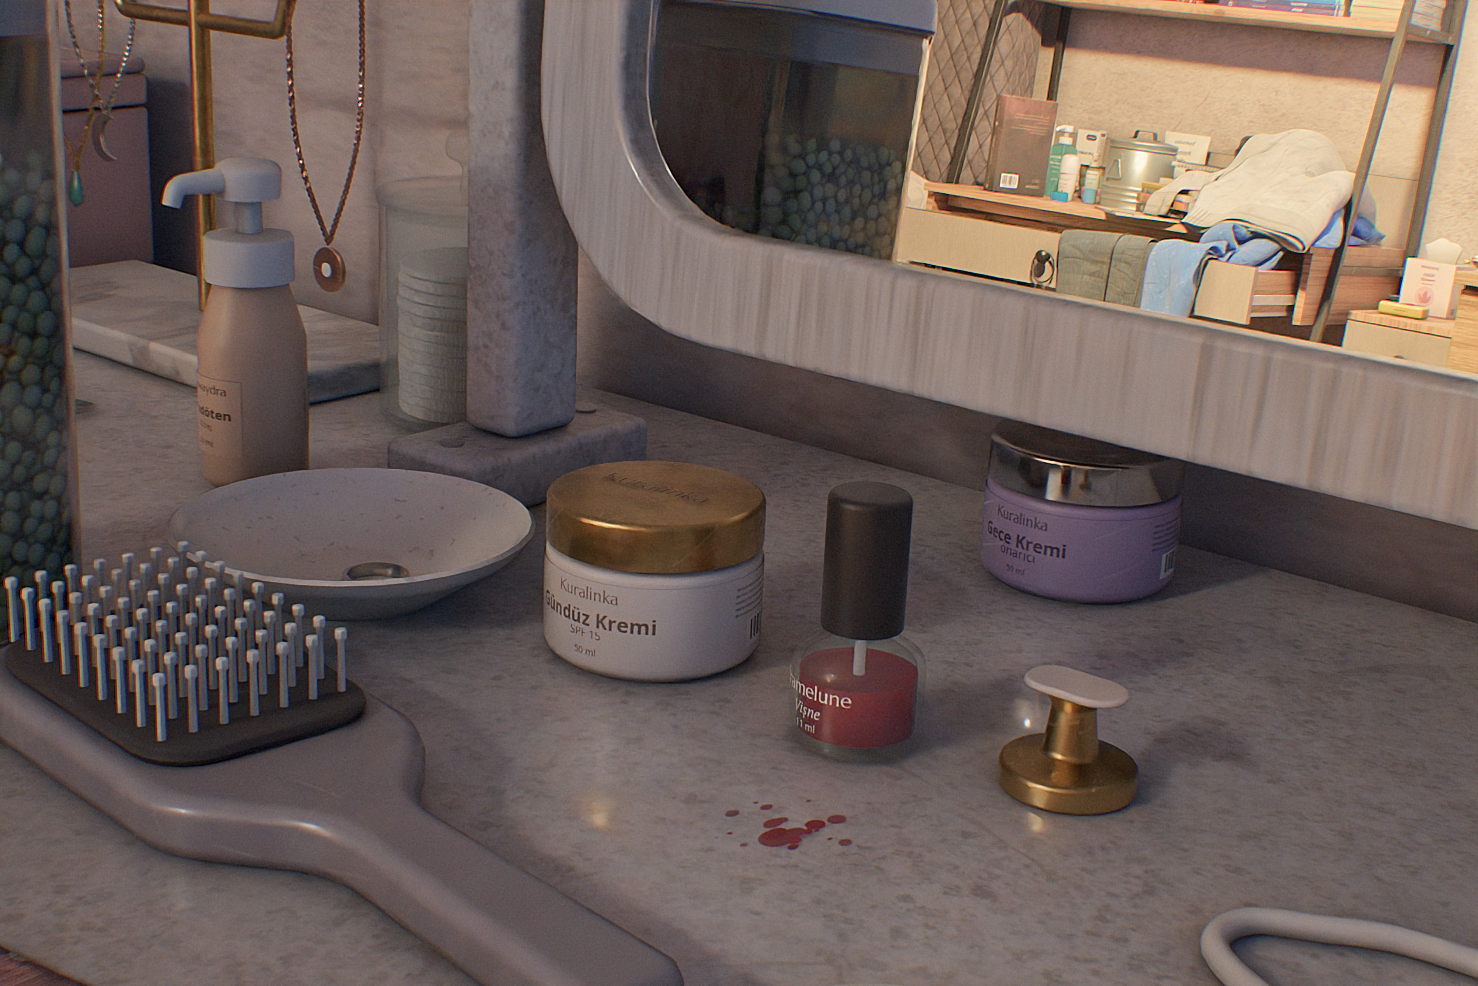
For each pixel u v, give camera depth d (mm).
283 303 698
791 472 763
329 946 427
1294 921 445
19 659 514
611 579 557
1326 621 637
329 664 570
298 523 653
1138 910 457
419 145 935
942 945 438
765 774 515
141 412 802
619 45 623
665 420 824
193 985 411
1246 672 594
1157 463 630
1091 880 469
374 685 558
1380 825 503
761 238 606
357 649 582
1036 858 478
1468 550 659
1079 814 500
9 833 468
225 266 686
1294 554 699
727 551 560
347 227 979
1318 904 463
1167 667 595
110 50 1071
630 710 549
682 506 565
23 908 437
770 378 831
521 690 559
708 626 563
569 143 640
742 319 606
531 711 546
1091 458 629
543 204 691
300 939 429
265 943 427
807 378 819
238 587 534
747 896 455
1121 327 527
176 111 1046
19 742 500
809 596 638
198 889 448
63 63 973
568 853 471
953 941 440
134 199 1019
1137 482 628
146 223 1028
